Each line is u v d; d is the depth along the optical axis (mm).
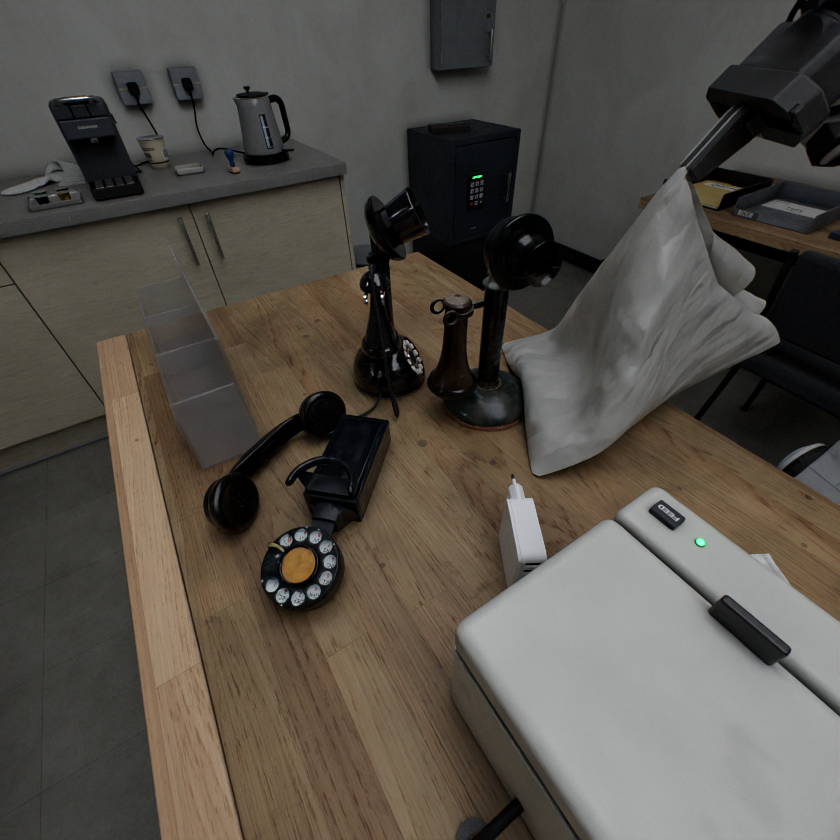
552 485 508
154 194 1420
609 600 259
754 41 1802
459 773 316
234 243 1654
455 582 424
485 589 418
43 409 1623
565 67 2535
